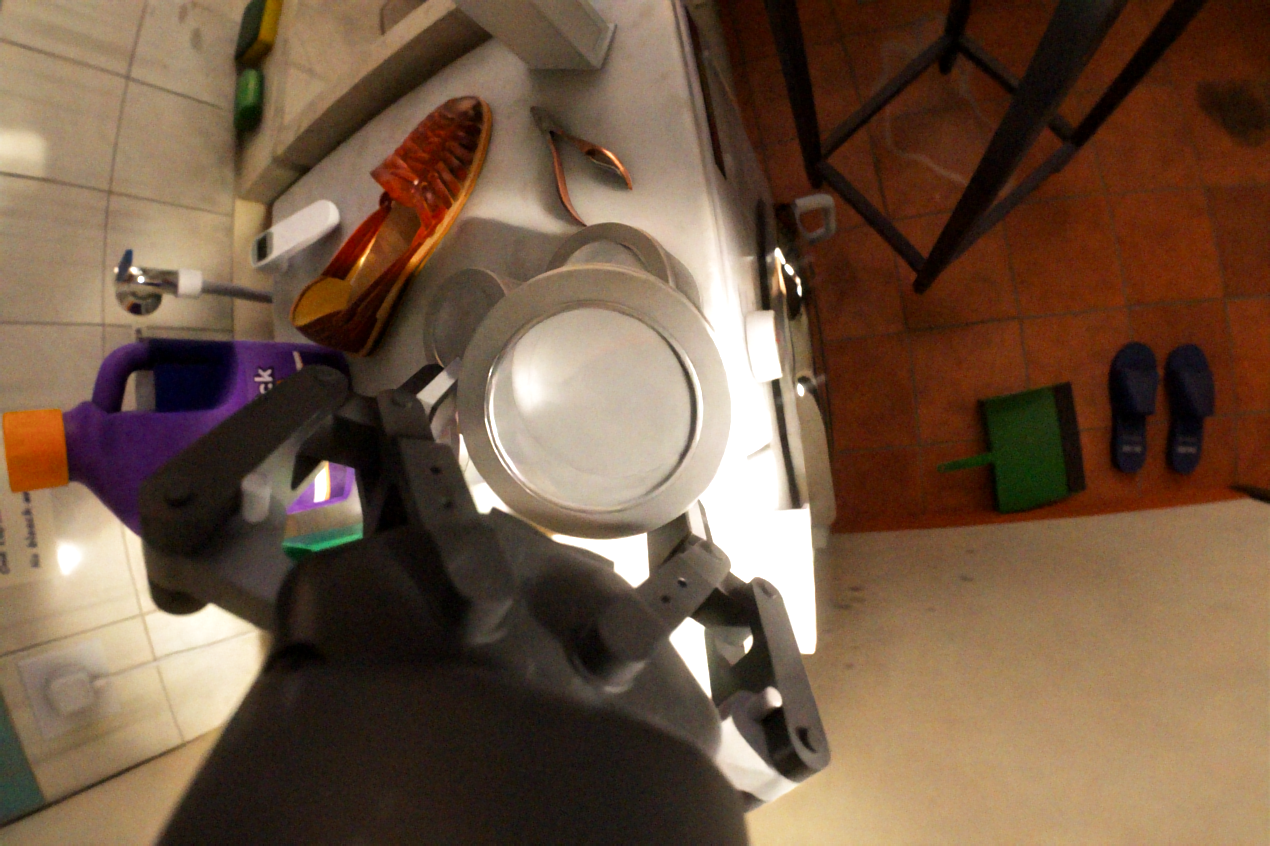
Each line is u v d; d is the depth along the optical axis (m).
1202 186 0.622
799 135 0.779
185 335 0.425
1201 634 0.323
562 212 0.309
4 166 0.230
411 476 0.082
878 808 0.273
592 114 0.292
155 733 0.340
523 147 0.318
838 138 0.839
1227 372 0.648
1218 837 0.144
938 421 0.941
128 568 0.351
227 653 0.434
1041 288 0.817
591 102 0.292
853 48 0.904
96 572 0.321
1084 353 0.792
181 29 0.366
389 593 0.067
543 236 0.317
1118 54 0.649
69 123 0.278
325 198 0.429
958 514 0.928
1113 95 0.488
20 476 0.184
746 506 0.282
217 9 0.401
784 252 0.448
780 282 0.438
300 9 0.413
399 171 0.307
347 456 0.104
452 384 0.129
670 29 0.263
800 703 0.097
